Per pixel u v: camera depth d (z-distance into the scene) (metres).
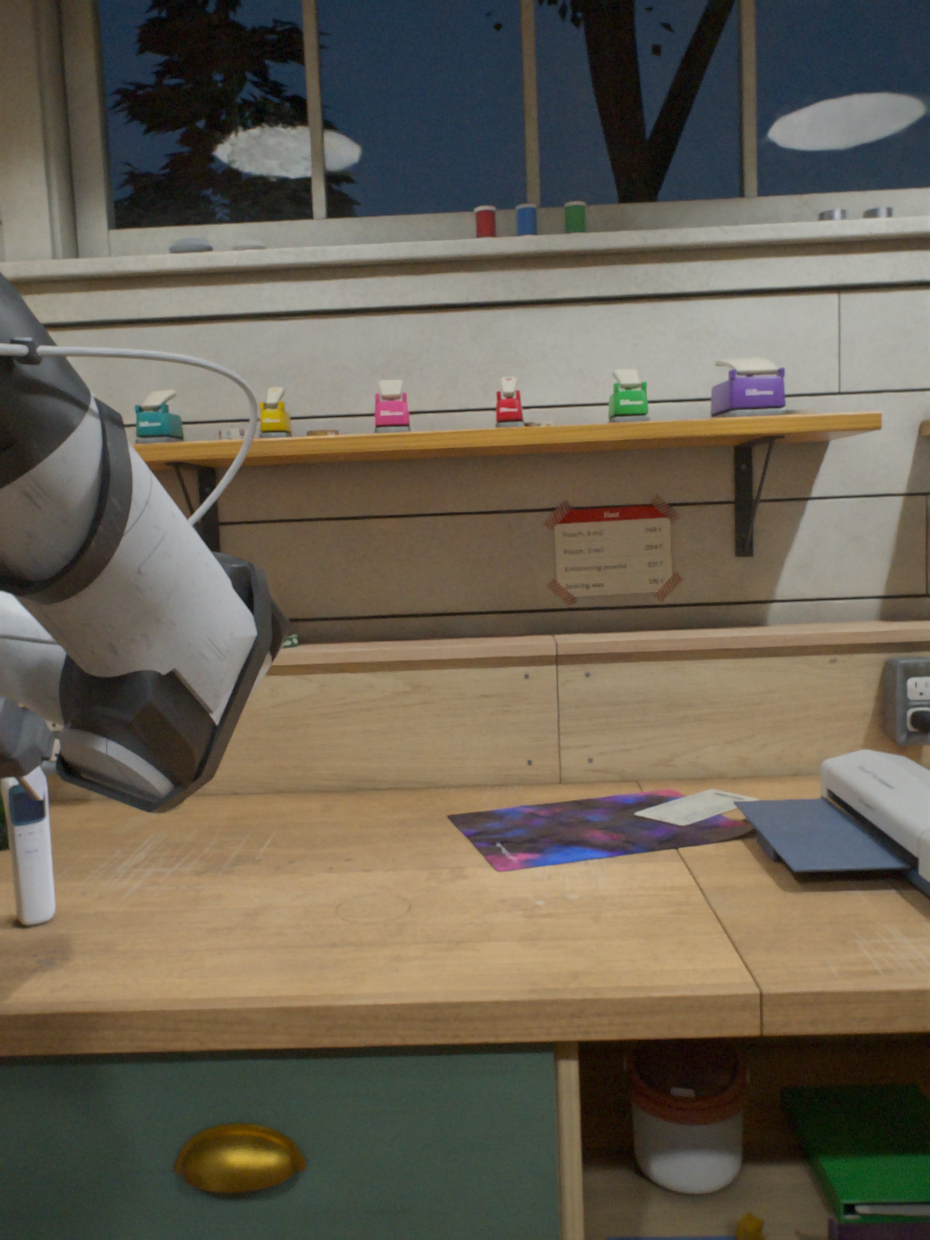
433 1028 0.755
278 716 1.346
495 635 1.417
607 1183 1.178
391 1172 0.794
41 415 0.432
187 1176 0.780
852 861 0.940
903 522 1.397
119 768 0.549
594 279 1.362
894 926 0.848
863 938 0.828
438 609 1.426
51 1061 0.792
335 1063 0.786
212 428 1.408
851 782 1.083
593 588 1.416
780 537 1.403
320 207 1.430
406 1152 0.792
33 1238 0.808
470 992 0.762
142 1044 0.762
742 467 1.389
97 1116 0.796
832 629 1.325
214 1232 0.804
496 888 0.974
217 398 1.404
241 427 1.407
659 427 1.215
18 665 0.620
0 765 0.805
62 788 1.364
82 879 1.048
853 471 1.391
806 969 0.777
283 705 1.344
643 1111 1.158
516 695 1.334
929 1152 1.163
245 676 0.554
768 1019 0.748
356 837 1.150
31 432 0.430
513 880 0.993
